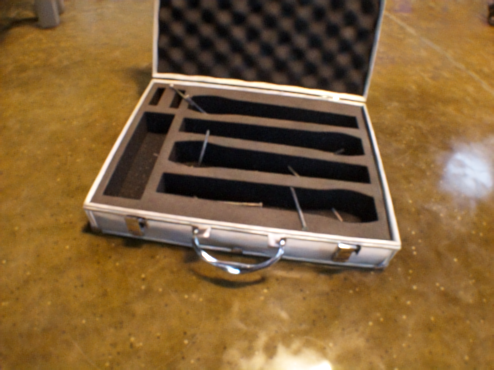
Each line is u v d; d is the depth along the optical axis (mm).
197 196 461
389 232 398
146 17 934
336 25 521
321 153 470
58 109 607
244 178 430
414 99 696
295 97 566
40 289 364
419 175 529
